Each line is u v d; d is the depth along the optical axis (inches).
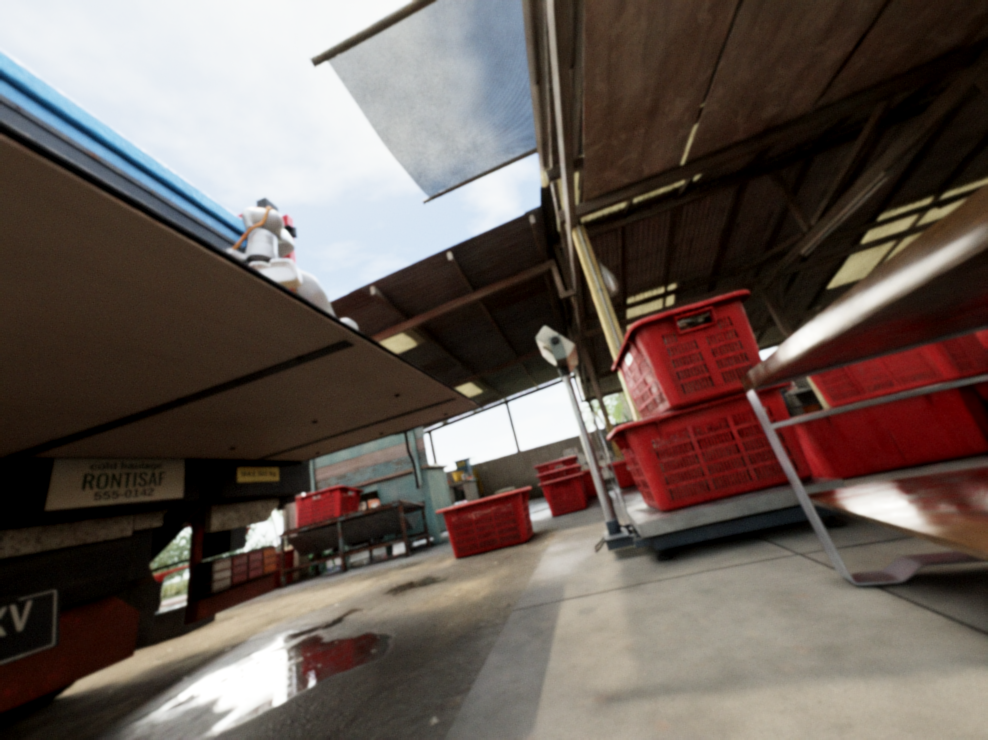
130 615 44.86
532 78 89.52
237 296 20.76
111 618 43.37
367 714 27.73
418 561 106.34
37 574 38.16
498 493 331.92
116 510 42.36
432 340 203.17
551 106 95.94
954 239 11.38
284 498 67.49
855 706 17.68
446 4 68.86
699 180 178.23
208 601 52.43
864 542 36.53
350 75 74.42
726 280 251.32
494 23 74.92
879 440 67.66
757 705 18.84
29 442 32.12
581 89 97.33
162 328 21.88
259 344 26.02
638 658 25.28
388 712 27.13
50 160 13.04
